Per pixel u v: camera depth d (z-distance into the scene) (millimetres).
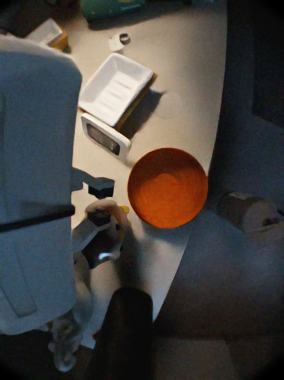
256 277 1150
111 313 223
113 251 166
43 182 70
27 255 70
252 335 1210
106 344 157
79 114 262
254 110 996
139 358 140
